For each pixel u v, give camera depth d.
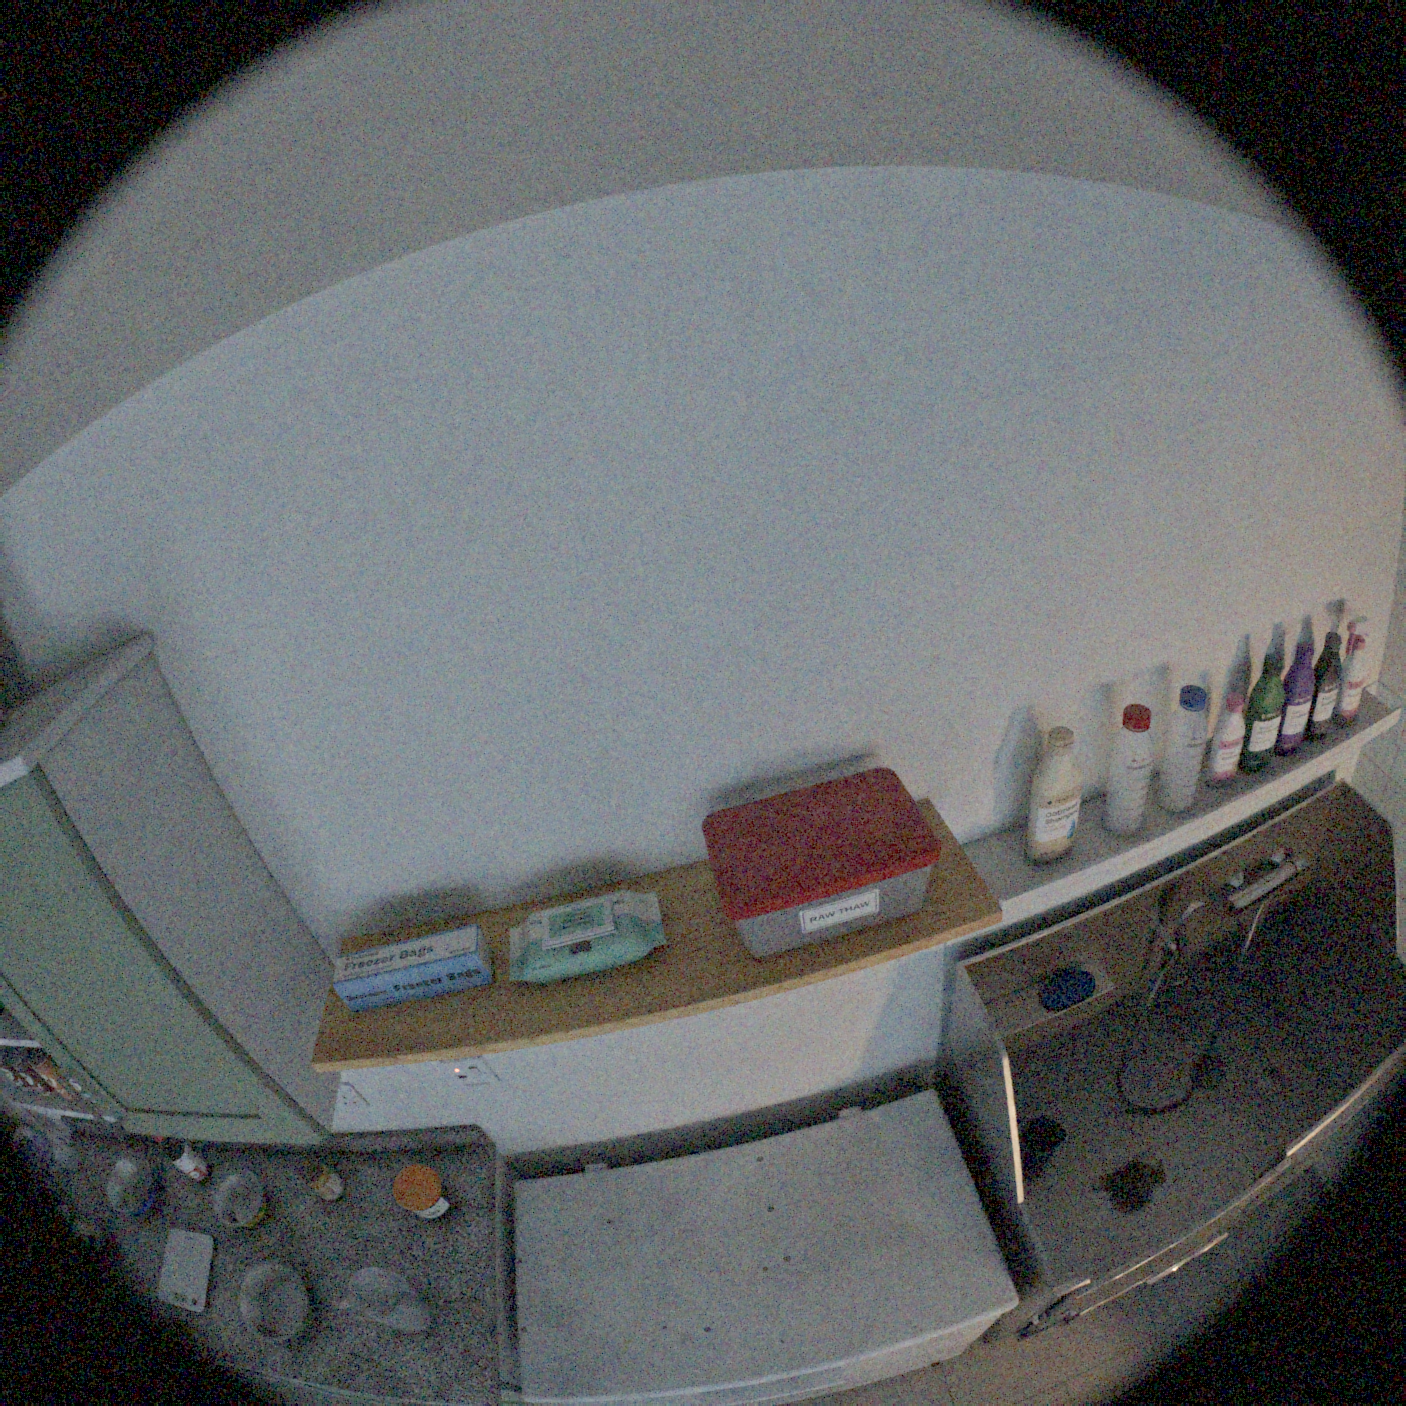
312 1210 1.112
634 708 0.844
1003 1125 0.941
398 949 0.840
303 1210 1.111
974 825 1.012
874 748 0.918
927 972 1.169
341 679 0.773
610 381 0.662
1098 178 0.551
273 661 0.748
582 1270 1.034
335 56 0.150
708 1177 1.181
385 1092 1.169
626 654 0.810
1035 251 0.621
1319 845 1.191
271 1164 1.217
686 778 0.901
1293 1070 1.201
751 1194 1.131
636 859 0.953
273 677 0.757
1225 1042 1.383
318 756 0.816
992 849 0.999
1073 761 0.864
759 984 0.766
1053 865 0.937
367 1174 1.200
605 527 0.737
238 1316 0.842
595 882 0.963
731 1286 0.968
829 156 0.516
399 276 0.571
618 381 0.663
